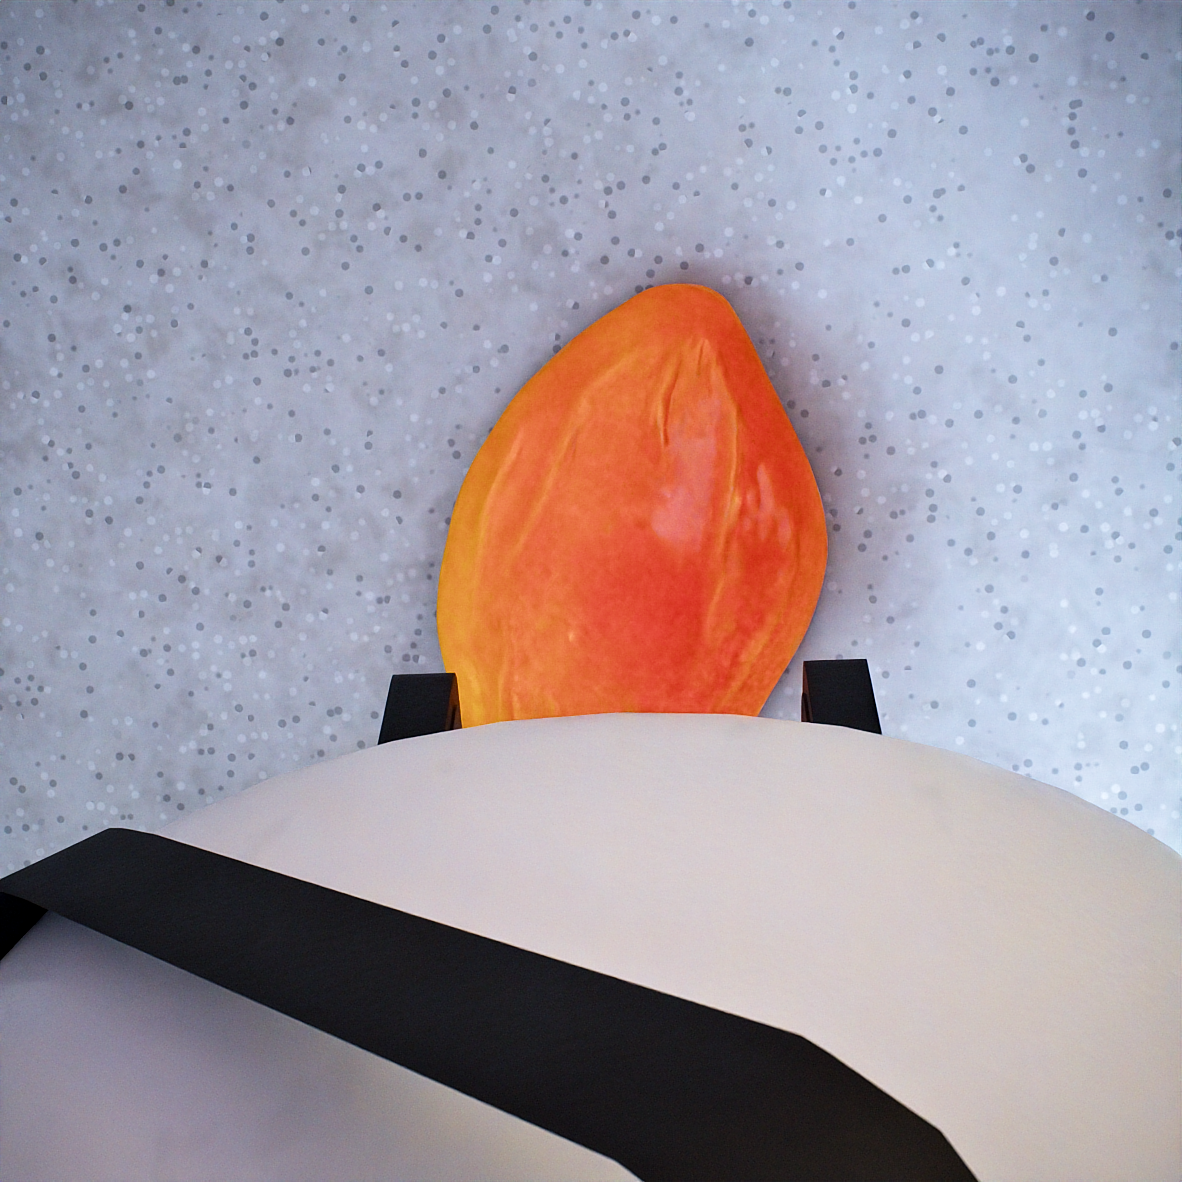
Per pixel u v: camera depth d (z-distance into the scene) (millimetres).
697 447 149
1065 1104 70
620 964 74
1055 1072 71
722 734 90
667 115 152
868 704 118
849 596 155
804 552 151
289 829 87
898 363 153
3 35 158
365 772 90
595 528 149
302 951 67
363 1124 68
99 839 88
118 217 159
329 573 160
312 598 160
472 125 154
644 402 149
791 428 152
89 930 87
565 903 77
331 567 160
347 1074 70
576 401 150
